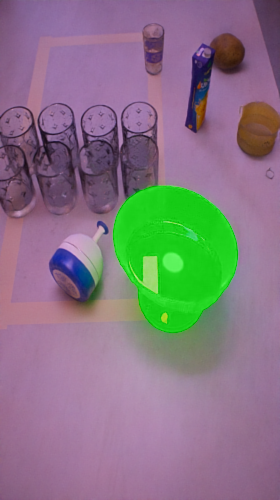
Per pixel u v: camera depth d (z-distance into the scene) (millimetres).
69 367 705
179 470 622
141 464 628
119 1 1253
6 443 649
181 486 611
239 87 1039
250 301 753
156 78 1067
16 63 1122
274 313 740
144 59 1108
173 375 692
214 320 737
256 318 736
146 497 606
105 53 1127
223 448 635
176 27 1175
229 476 615
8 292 780
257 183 886
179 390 680
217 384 682
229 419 655
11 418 668
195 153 935
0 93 1063
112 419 662
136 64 1099
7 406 677
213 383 683
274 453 628
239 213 849
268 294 758
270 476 612
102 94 1045
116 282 782
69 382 693
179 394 677
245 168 908
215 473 618
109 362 707
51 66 1108
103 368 702
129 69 1089
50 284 785
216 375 690
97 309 755
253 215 846
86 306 759
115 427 655
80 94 1048
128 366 702
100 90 1053
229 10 1210
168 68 1086
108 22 1199
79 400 678
